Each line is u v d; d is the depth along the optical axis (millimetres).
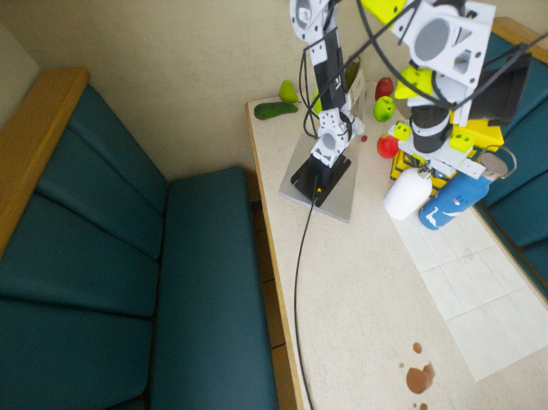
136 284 623
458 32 242
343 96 444
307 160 630
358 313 441
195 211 890
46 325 374
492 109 261
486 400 374
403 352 408
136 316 625
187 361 627
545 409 370
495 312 449
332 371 390
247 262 784
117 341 518
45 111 468
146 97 697
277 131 726
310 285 467
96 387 443
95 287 485
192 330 668
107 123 630
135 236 662
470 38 234
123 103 690
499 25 807
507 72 246
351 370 391
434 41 254
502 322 439
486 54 861
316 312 440
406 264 497
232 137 923
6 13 477
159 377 606
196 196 929
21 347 334
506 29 788
